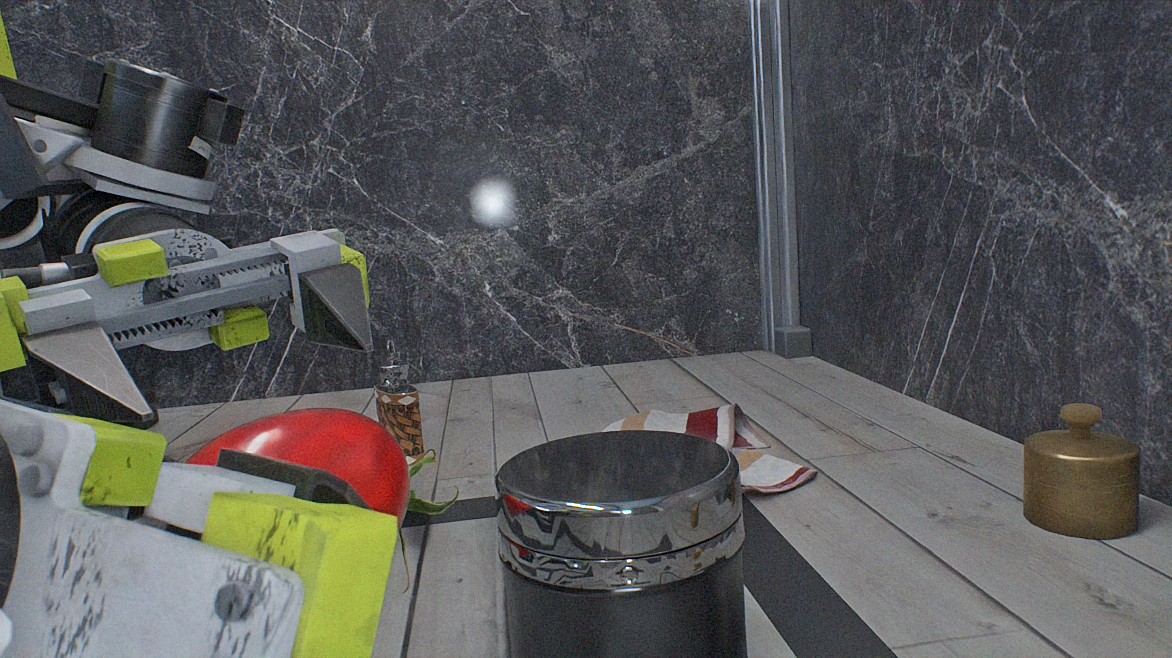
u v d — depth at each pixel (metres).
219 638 0.117
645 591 0.213
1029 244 0.451
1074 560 0.326
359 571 0.130
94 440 0.141
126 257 0.336
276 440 0.217
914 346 0.585
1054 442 0.357
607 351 0.805
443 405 0.684
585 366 0.804
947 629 0.283
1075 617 0.284
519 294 0.786
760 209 0.796
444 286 0.776
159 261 0.345
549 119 0.767
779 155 0.778
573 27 0.759
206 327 0.370
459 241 0.772
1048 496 0.351
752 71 0.780
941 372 0.552
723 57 0.781
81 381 0.292
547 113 0.766
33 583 0.132
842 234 0.685
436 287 0.775
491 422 0.616
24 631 0.131
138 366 0.749
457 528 0.410
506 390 0.724
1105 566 0.319
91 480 0.141
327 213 0.753
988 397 0.502
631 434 0.274
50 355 0.298
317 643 0.123
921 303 0.570
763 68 0.758
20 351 0.313
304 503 0.136
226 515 0.127
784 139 0.770
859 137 0.639
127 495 0.148
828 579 0.326
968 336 0.517
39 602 0.131
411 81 0.747
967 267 0.511
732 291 0.814
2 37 0.435
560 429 0.581
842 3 0.646
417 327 0.777
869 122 0.620
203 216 0.739
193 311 0.358
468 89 0.754
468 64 0.751
